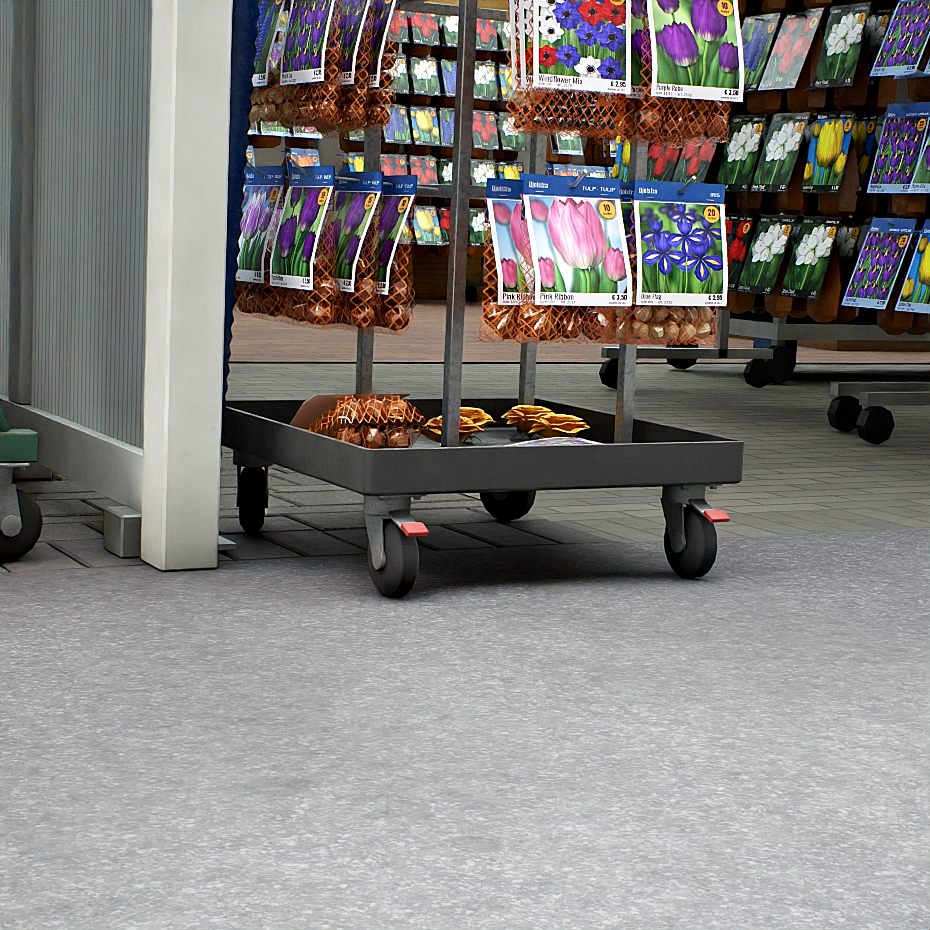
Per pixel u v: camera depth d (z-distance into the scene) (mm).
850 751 1818
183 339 2511
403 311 2624
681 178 5158
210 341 2529
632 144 2782
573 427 2875
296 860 1447
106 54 2802
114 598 2364
